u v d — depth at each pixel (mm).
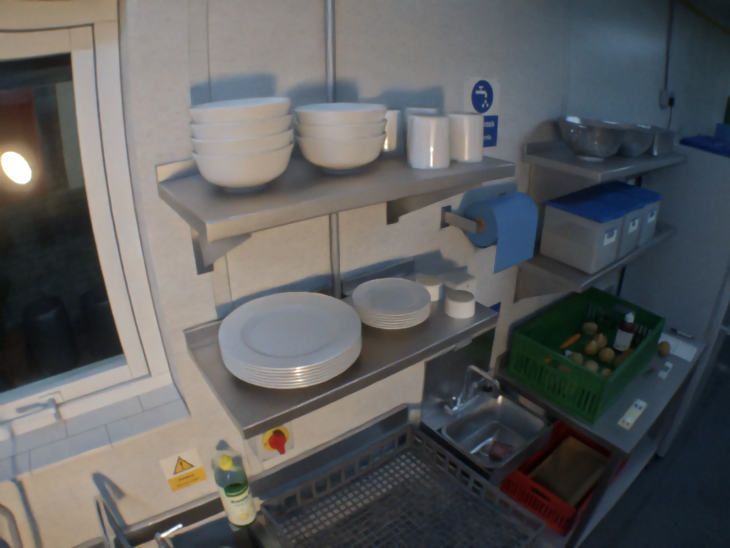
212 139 607
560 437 2220
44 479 790
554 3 1242
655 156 1548
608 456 2067
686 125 2390
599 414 1414
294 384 757
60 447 820
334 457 1303
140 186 759
